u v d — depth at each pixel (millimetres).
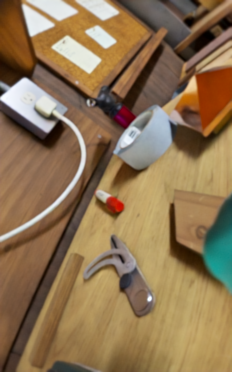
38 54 487
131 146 308
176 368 104
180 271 159
